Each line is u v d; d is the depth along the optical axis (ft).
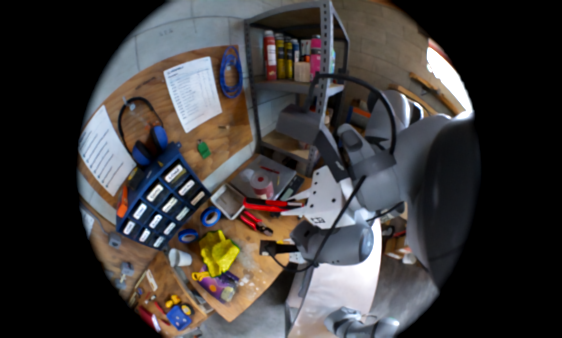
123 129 0.390
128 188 0.572
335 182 0.515
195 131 1.385
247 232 1.658
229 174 2.507
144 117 0.618
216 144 1.832
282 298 2.345
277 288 2.638
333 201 0.441
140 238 0.521
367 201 0.351
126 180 0.568
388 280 1.799
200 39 0.603
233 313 0.687
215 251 1.223
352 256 0.443
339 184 0.485
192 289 1.713
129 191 0.546
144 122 0.645
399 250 2.165
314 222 0.541
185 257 1.089
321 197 0.524
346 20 1.060
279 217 1.830
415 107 0.436
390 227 3.224
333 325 0.447
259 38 1.230
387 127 0.517
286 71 1.960
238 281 1.106
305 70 1.510
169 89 0.740
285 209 0.824
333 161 0.408
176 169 0.925
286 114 0.325
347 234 0.550
